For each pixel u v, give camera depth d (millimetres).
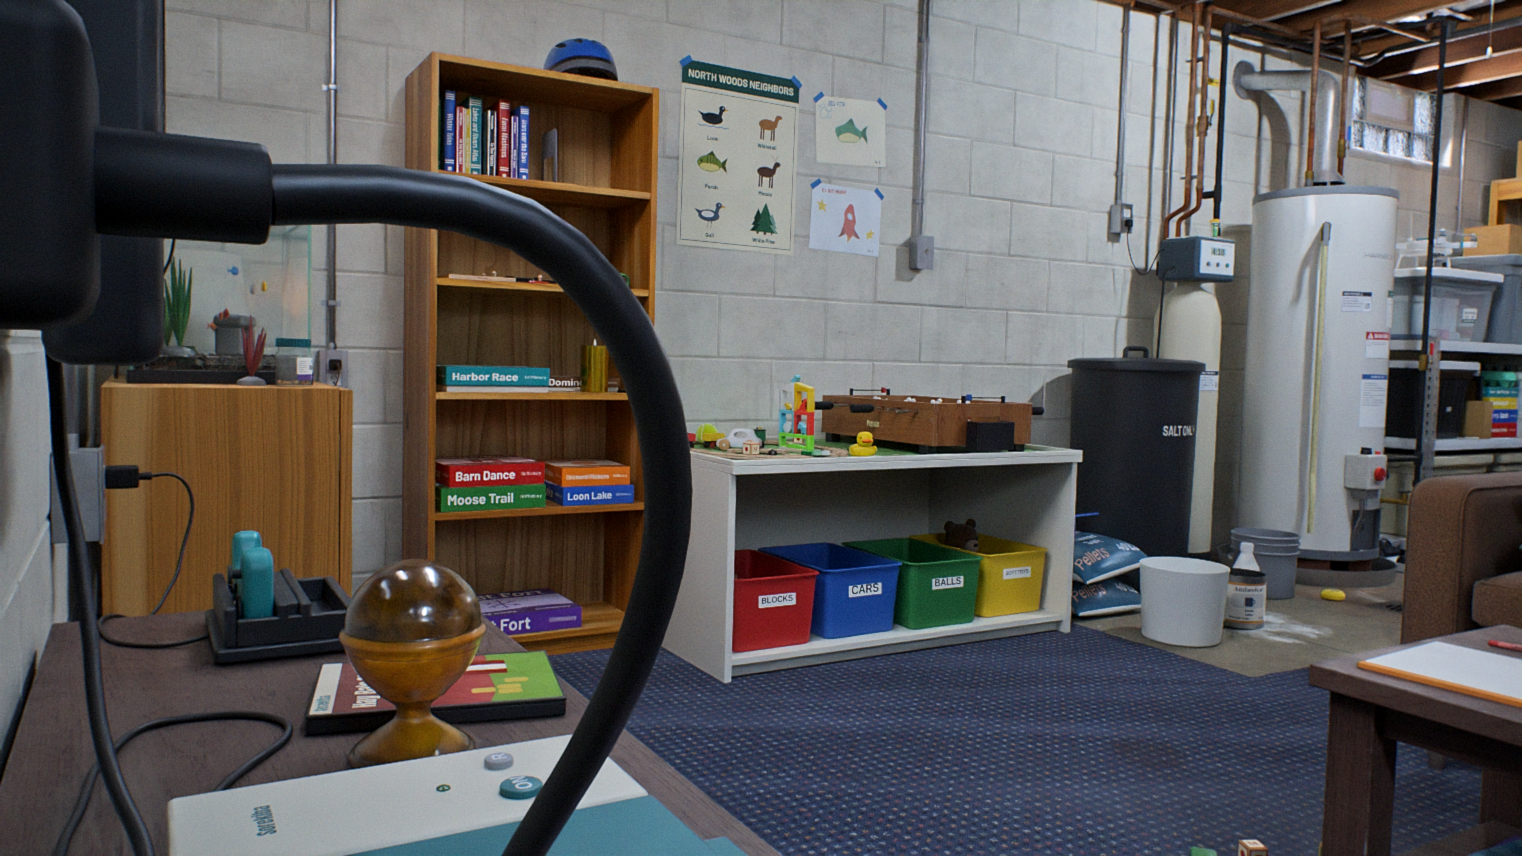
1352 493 4016
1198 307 4056
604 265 118
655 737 2241
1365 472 3955
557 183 2745
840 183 3544
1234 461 4649
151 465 1558
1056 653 2972
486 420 2982
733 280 3366
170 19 2563
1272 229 4146
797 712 2422
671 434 125
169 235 98
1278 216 4121
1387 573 4043
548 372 2773
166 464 1568
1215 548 4617
